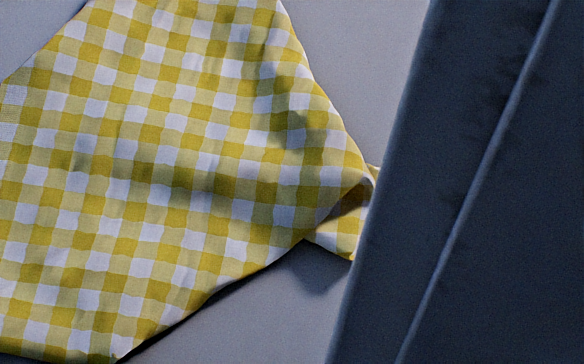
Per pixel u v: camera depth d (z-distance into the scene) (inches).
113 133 38.05
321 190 36.91
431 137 5.96
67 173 37.71
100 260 36.43
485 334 6.90
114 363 35.11
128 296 35.82
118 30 39.66
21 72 38.80
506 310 6.57
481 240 6.07
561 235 5.75
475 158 5.97
